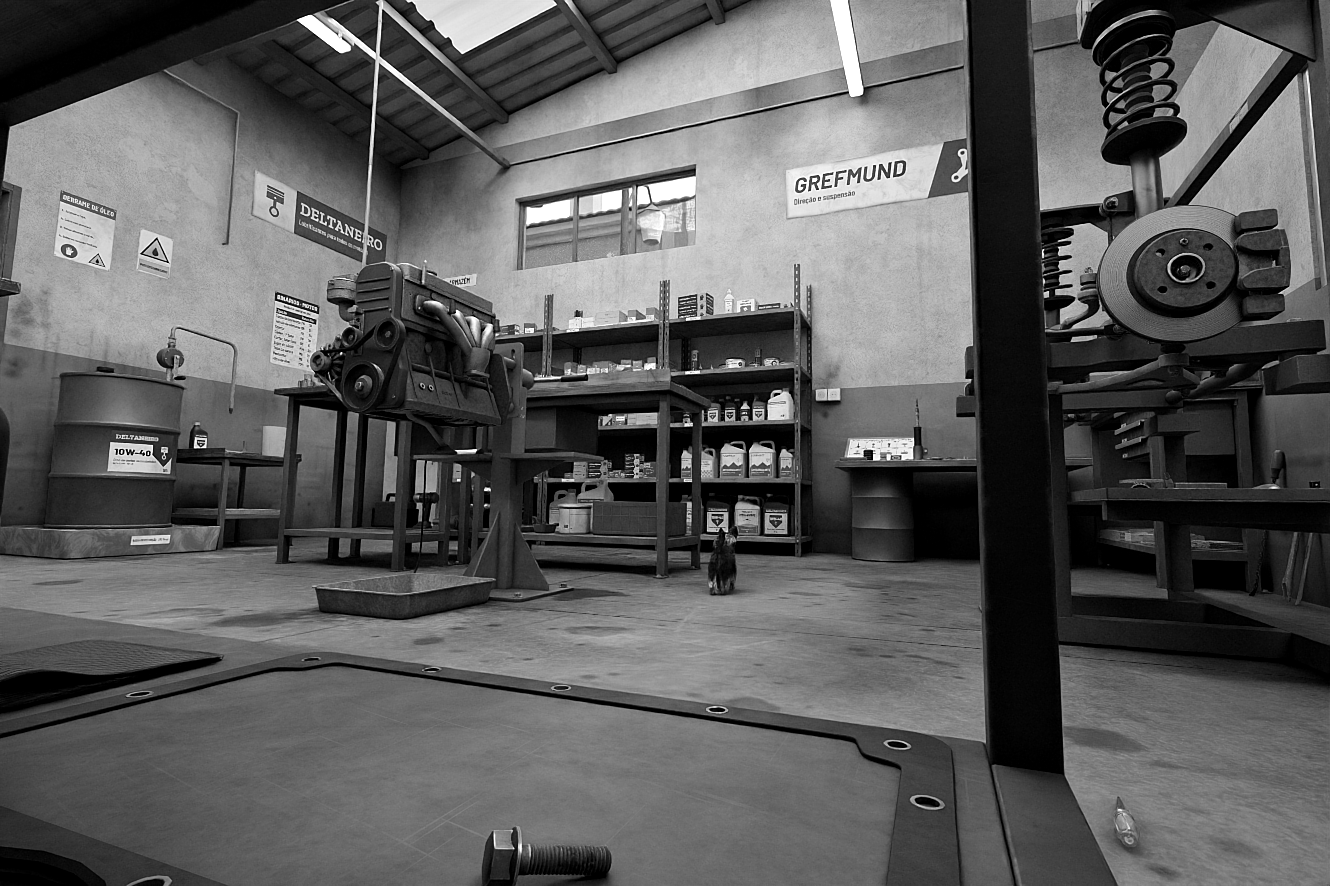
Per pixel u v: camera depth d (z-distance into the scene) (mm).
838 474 4726
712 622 1865
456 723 339
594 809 246
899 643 1618
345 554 3948
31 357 3887
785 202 5084
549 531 3397
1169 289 1189
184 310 4690
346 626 1721
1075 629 1618
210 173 4883
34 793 252
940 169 4665
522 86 5914
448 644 1526
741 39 5367
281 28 4445
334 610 1909
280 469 5350
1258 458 2843
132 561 3327
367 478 6169
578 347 5639
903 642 1631
